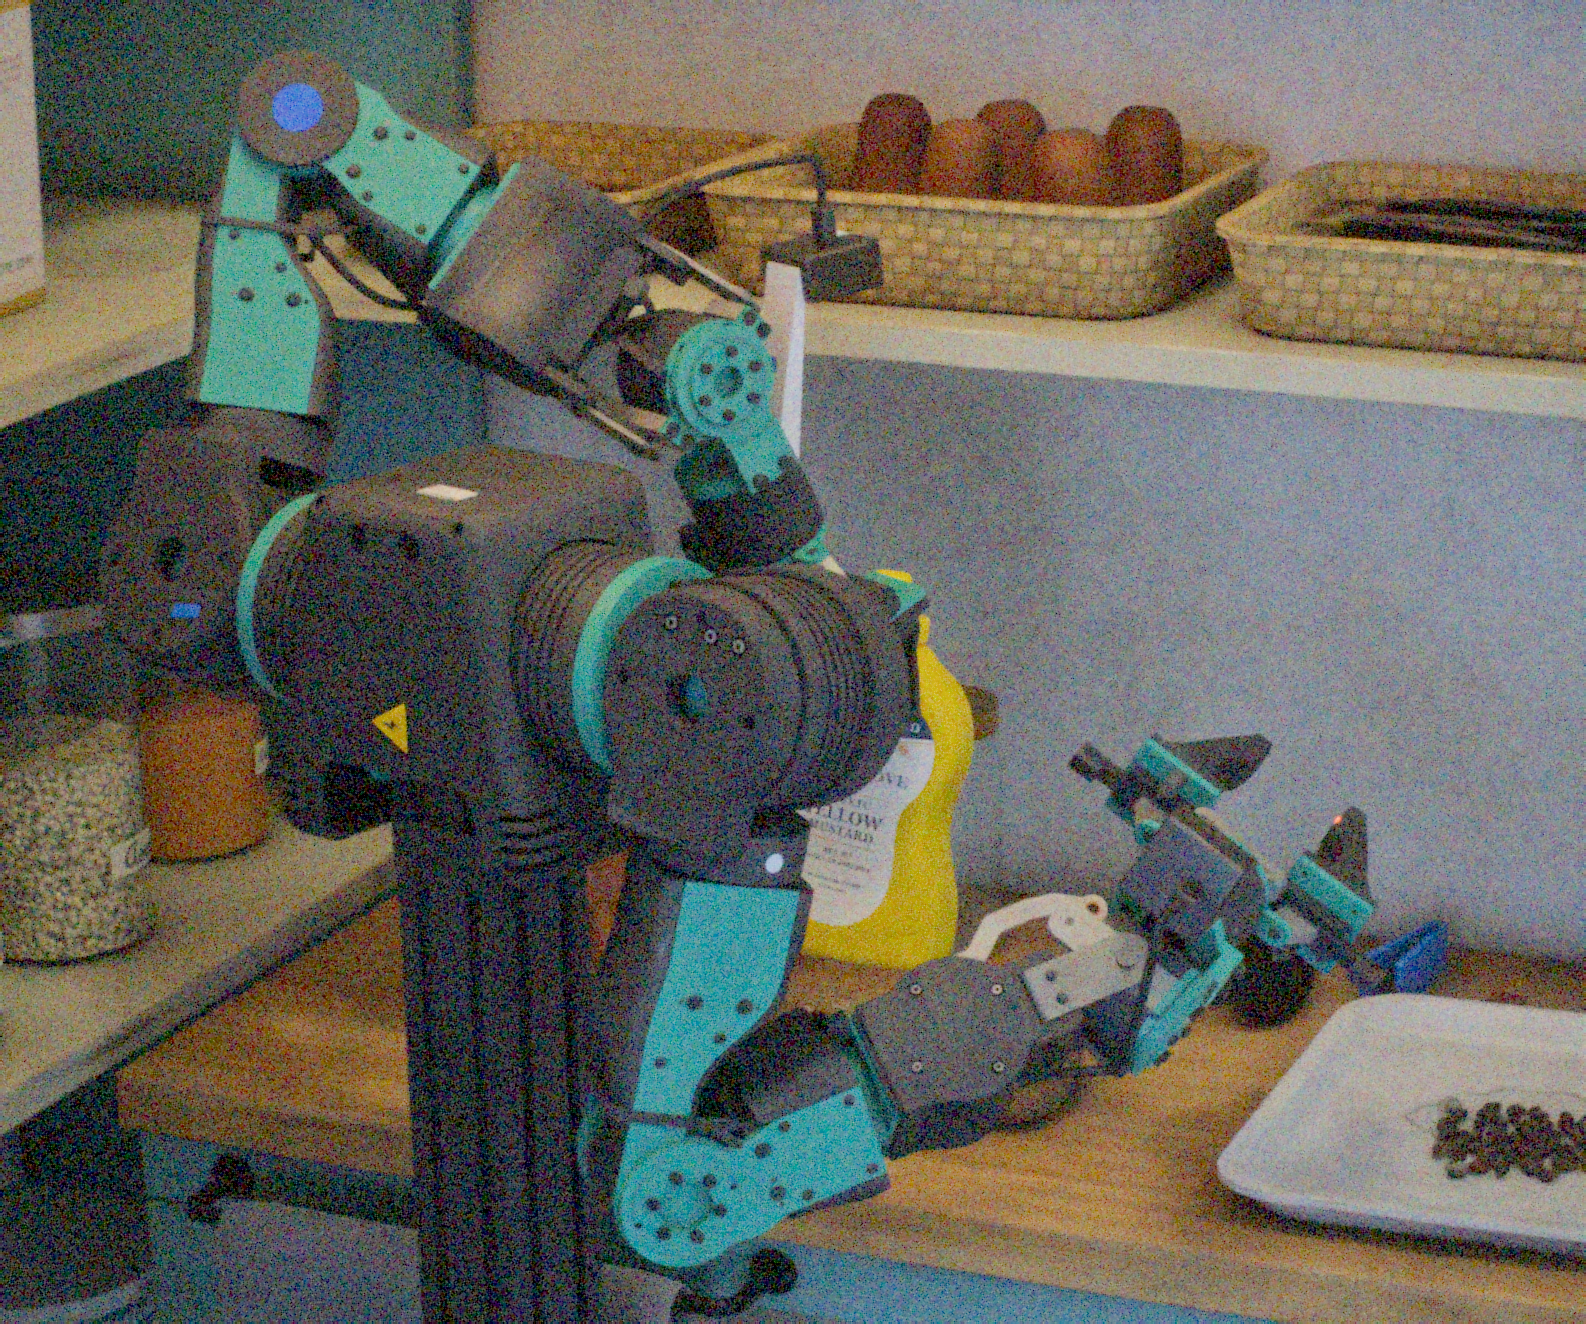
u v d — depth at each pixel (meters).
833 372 2.469
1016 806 2.497
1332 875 1.998
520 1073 1.954
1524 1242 2.001
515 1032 1.947
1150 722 2.447
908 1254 2.090
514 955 1.937
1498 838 2.379
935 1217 2.078
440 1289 2.013
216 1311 2.306
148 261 2.405
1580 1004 2.312
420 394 2.556
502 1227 1.973
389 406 2.567
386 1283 2.169
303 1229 2.190
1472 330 2.061
